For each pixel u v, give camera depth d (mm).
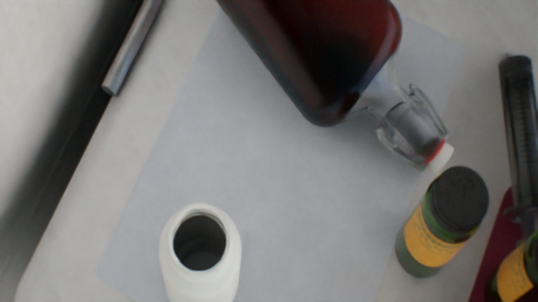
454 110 597
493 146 589
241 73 603
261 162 583
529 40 613
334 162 584
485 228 572
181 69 603
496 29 616
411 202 577
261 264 563
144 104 595
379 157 586
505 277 512
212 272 473
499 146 590
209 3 619
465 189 475
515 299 508
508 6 621
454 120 595
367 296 557
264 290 558
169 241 478
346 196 577
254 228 570
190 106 595
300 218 572
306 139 589
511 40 613
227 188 578
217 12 617
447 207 472
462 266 565
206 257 560
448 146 570
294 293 557
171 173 580
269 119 593
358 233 570
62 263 561
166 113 593
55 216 576
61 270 560
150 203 574
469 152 588
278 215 573
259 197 576
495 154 588
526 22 618
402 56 608
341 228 571
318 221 572
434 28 615
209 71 603
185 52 607
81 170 584
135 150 585
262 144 587
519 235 568
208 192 577
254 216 572
